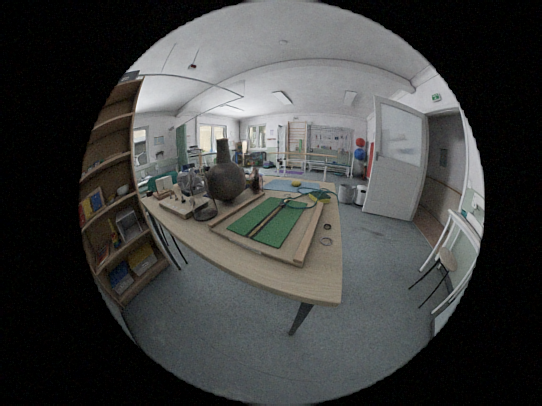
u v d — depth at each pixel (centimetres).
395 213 167.3
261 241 25.8
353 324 47.6
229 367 20.0
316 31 43.8
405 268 76.5
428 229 122.2
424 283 48.0
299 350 37.1
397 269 79.5
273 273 20.1
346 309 60.2
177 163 350.2
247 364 25.4
